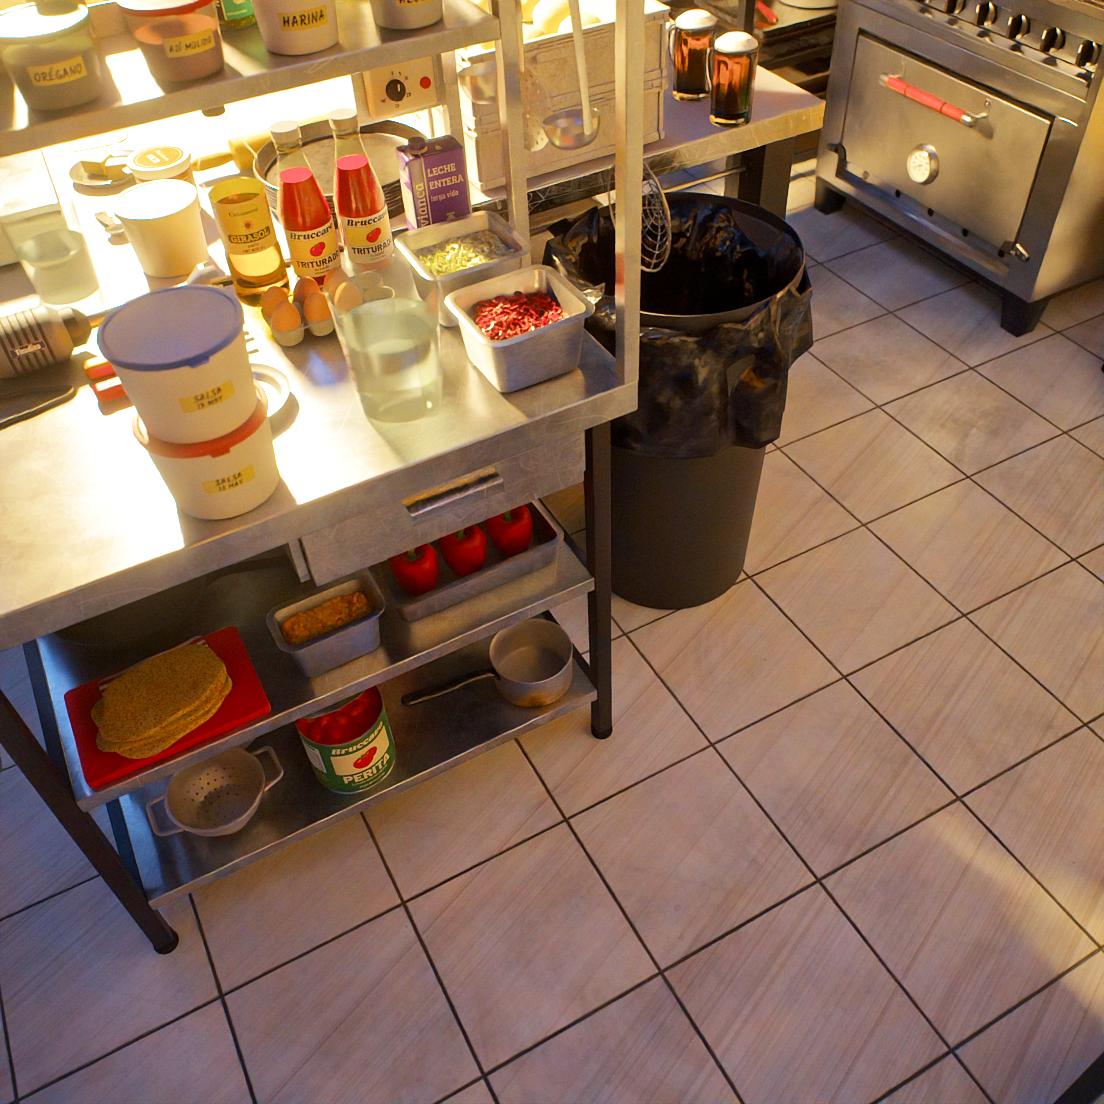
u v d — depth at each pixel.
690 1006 1.744
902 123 3.113
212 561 1.306
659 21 1.830
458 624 1.710
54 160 2.047
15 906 1.918
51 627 1.250
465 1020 1.742
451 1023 1.740
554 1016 1.741
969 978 1.759
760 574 2.428
